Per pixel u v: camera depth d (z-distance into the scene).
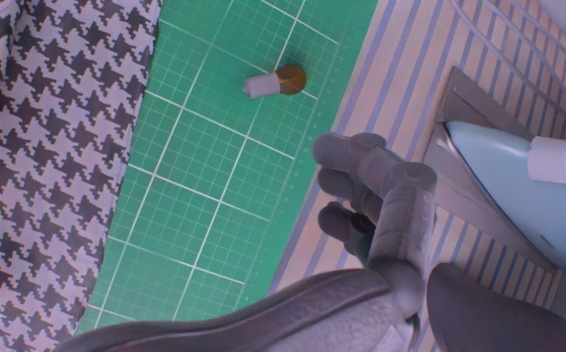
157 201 0.288
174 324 0.095
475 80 0.394
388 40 0.353
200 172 0.298
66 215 0.264
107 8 0.267
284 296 0.104
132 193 0.282
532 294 0.448
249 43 0.306
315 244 0.336
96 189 0.271
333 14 0.330
